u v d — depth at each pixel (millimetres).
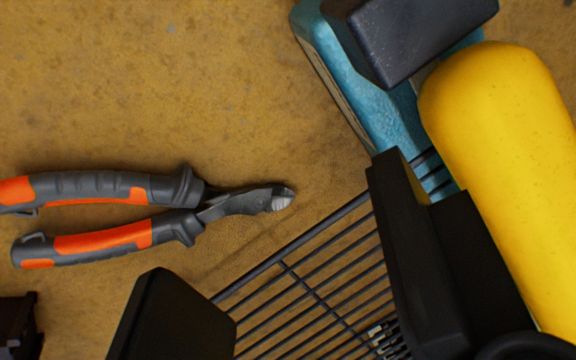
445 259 56
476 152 150
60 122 230
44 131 231
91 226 272
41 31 203
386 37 153
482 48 148
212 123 252
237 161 271
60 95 223
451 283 50
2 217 253
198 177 271
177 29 219
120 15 208
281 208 291
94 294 304
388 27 151
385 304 293
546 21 267
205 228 277
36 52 208
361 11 146
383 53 156
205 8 216
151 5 209
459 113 145
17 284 283
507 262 185
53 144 236
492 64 140
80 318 314
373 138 220
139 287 92
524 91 137
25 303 278
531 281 178
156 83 231
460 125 147
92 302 308
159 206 276
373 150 243
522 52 140
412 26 153
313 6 193
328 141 279
